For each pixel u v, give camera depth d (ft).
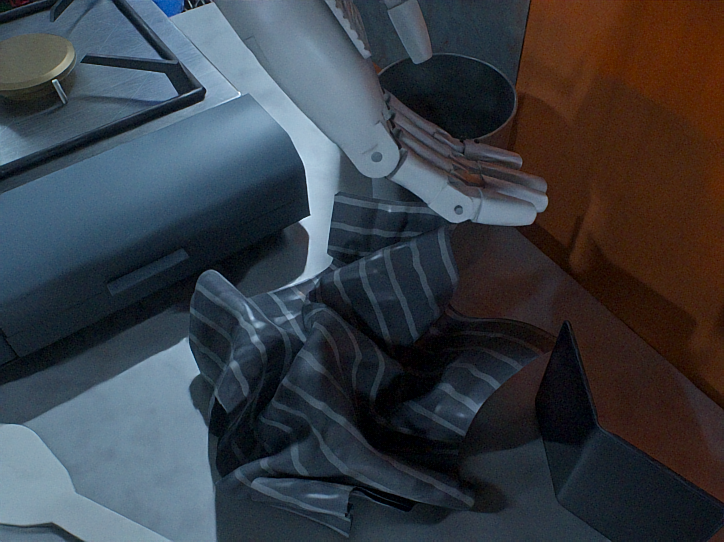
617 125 1.577
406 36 1.025
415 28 1.015
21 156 1.695
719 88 1.317
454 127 1.781
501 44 1.774
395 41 2.192
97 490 1.436
